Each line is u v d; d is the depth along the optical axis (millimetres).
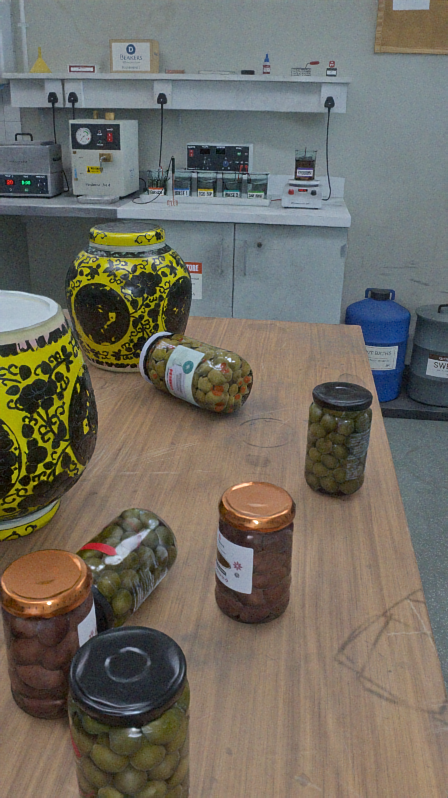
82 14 2858
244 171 2847
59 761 446
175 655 380
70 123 2692
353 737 468
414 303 3186
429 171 2940
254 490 565
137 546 565
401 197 3000
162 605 592
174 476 799
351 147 2942
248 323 1364
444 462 2601
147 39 2718
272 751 457
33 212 2609
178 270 1069
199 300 2700
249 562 539
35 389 584
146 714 346
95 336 1062
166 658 377
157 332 1063
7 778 433
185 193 2732
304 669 526
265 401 1007
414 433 2830
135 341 1059
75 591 444
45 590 443
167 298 1046
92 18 2859
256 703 495
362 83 2832
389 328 2877
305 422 942
